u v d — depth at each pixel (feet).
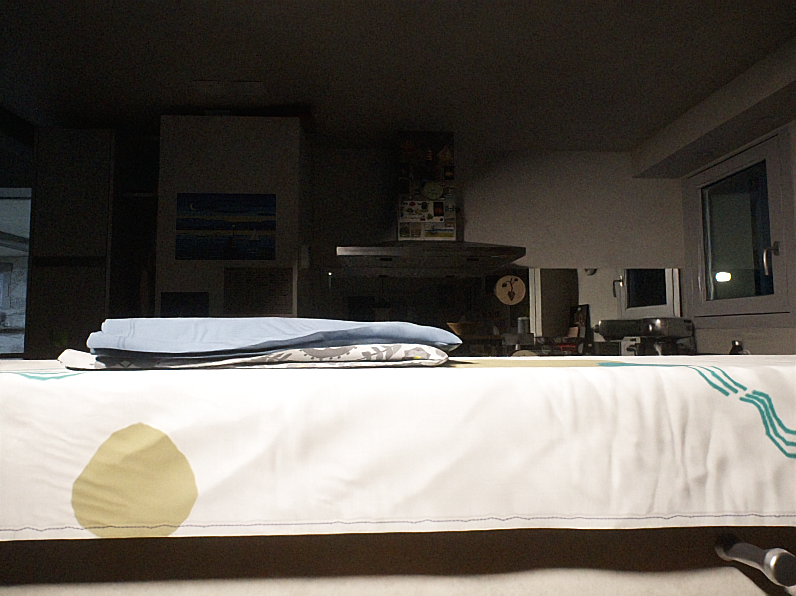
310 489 1.219
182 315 7.459
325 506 1.218
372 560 1.310
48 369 1.454
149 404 1.217
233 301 7.506
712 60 6.646
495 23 5.827
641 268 9.836
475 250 8.053
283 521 1.212
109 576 1.279
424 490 1.227
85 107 7.937
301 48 6.320
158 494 1.203
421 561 1.315
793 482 1.268
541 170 9.897
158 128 8.762
